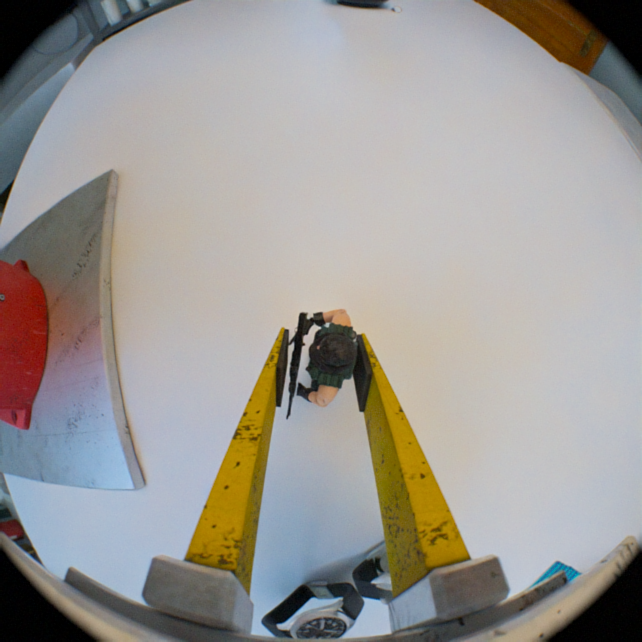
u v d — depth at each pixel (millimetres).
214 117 252
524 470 175
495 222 222
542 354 196
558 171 241
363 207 223
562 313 203
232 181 231
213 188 229
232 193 228
